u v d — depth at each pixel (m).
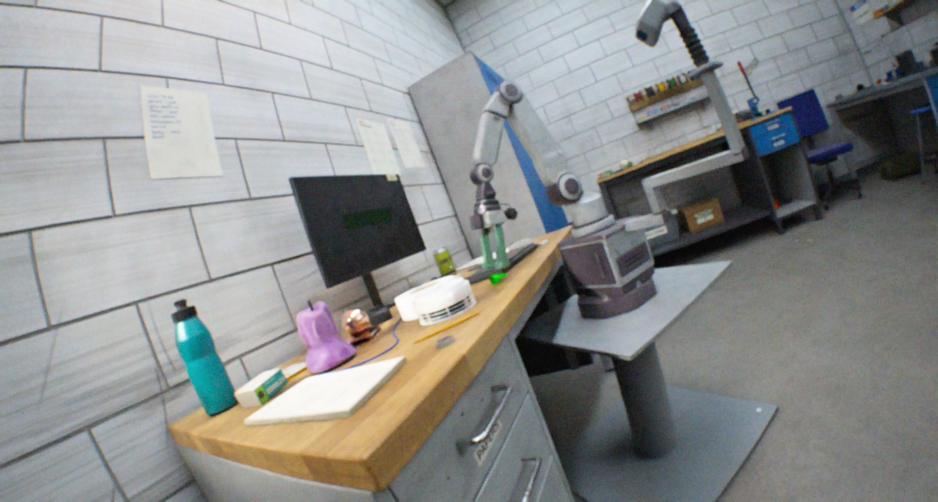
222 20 0.951
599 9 3.004
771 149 2.052
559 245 1.001
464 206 2.050
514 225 1.953
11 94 0.350
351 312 0.719
